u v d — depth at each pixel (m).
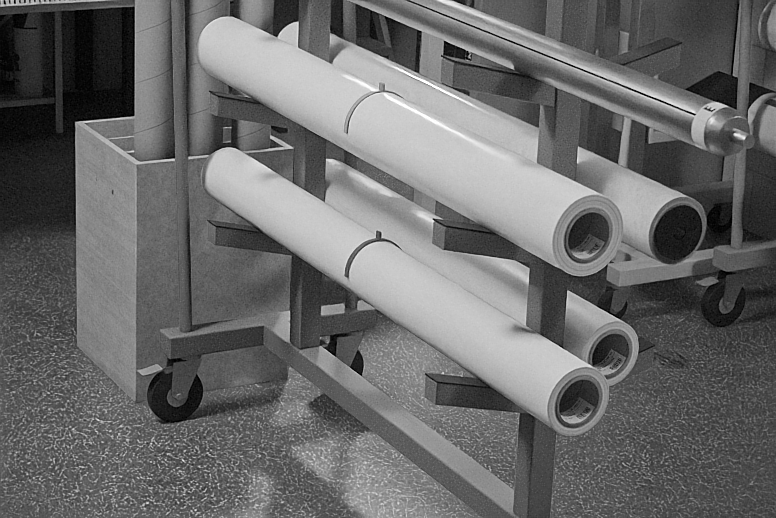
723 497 4.102
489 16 3.325
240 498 4.004
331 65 3.819
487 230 3.270
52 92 6.564
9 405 4.399
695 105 2.828
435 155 3.365
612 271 5.030
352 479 4.112
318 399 4.506
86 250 4.611
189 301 4.282
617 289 5.034
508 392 3.263
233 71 4.035
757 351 4.909
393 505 4.004
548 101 3.240
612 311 5.046
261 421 4.375
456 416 4.447
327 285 5.238
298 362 4.227
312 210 3.904
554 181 3.132
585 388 3.229
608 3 5.146
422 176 3.397
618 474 4.189
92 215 4.546
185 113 4.183
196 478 4.084
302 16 4.025
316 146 4.098
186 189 4.221
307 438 4.299
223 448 4.231
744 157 4.952
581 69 3.052
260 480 4.088
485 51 3.289
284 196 3.995
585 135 5.634
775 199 5.717
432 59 5.426
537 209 3.102
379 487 4.081
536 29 5.445
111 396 4.472
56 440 4.233
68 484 4.031
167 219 4.343
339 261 3.747
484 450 4.278
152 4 4.212
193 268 4.411
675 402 4.577
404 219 3.902
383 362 4.737
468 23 3.334
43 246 5.442
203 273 4.427
